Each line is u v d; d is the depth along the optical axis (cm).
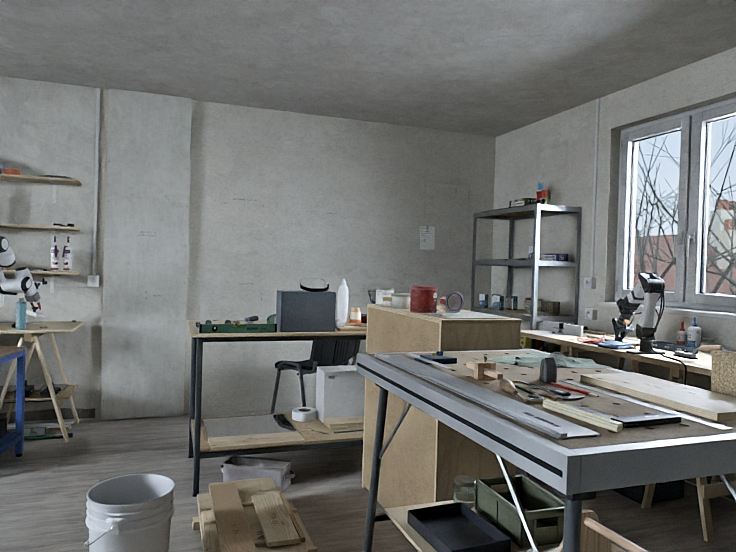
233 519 227.5
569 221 438.1
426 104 439.5
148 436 390.0
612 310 393.6
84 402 424.6
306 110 466.9
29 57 362.6
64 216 417.4
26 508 272.7
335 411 354.5
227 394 460.2
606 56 331.6
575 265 423.6
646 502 293.6
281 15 290.2
